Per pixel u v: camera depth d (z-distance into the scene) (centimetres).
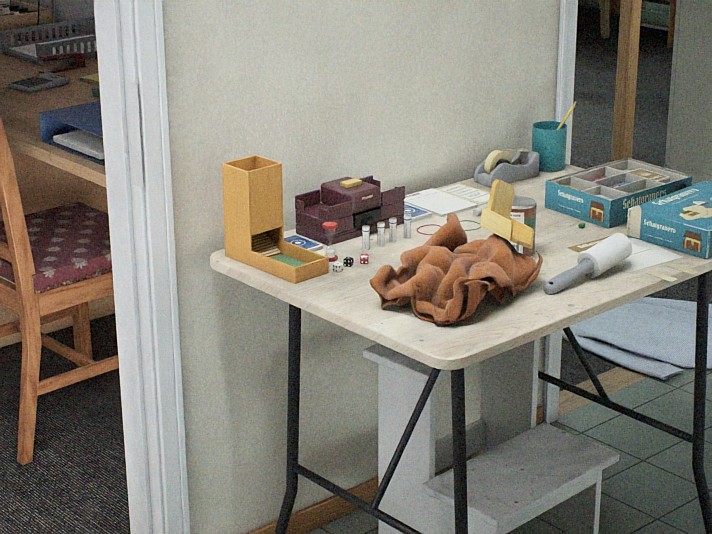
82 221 389.8
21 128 374.6
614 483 356.3
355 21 305.6
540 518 341.2
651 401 397.9
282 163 302.8
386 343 254.8
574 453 317.7
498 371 331.9
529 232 275.2
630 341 432.3
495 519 292.5
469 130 337.3
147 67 273.3
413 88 321.9
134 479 308.6
